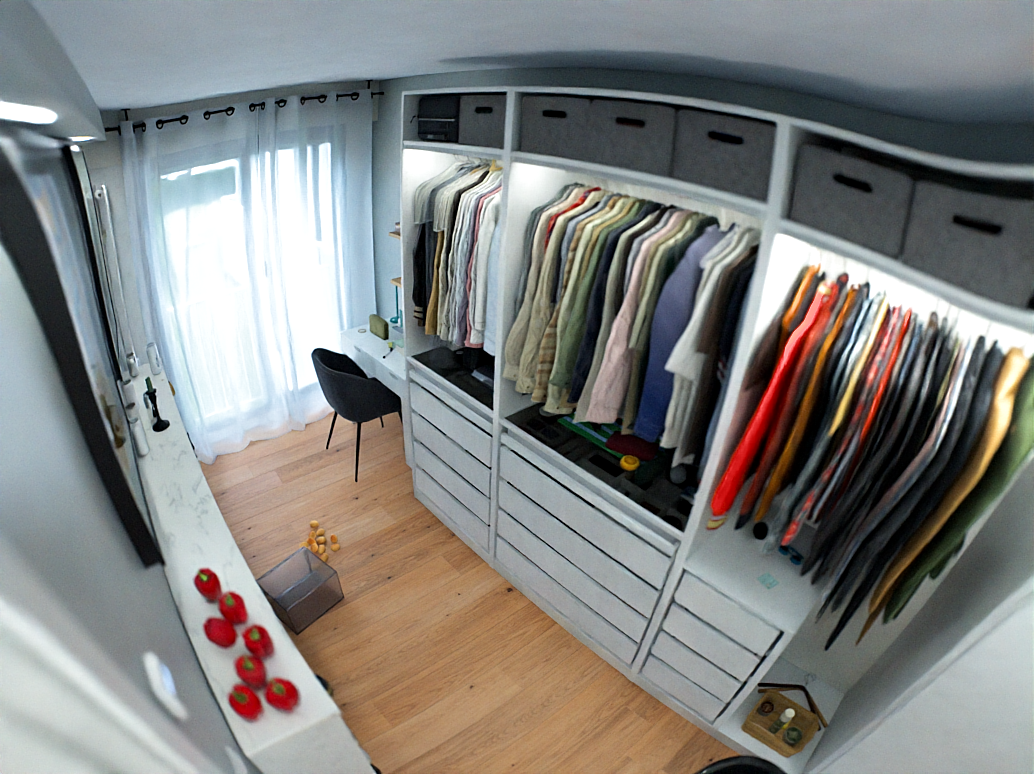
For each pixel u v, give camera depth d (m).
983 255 0.825
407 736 1.911
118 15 0.637
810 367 1.302
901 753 1.207
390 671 2.215
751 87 1.580
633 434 2.289
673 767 1.793
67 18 0.673
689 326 1.525
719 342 1.534
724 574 1.738
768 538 1.460
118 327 2.389
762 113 1.104
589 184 2.138
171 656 0.775
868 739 1.282
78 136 1.307
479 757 1.852
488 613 2.580
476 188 2.242
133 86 1.358
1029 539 0.976
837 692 1.955
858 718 1.438
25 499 0.406
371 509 3.191
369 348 3.404
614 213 1.805
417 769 1.764
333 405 3.251
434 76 2.824
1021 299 0.793
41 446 0.505
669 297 1.565
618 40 1.166
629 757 1.859
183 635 1.069
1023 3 0.454
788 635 1.501
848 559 1.295
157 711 0.484
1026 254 0.768
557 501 2.229
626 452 2.129
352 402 3.146
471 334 2.400
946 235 0.875
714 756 1.820
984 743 1.035
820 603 1.979
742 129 1.191
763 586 1.679
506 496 2.513
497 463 2.483
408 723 1.974
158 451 1.804
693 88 1.756
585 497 2.085
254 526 2.938
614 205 1.843
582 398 1.959
